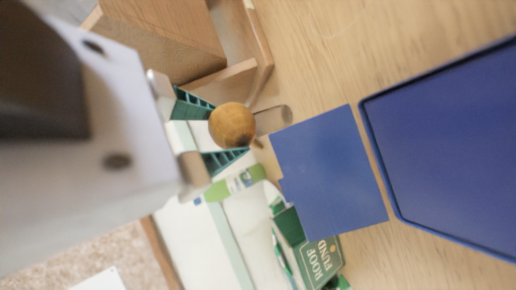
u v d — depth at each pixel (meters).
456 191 0.064
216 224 0.510
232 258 0.519
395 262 0.119
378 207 0.097
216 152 0.087
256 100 0.292
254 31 0.171
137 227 0.437
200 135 0.533
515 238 0.054
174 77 0.186
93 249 0.400
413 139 0.071
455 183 0.063
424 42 0.062
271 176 0.413
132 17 0.111
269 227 0.595
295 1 0.116
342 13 0.088
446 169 0.064
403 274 0.116
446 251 0.083
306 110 0.154
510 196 0.052
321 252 0.174
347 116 0.094
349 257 0.183
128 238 0.428
